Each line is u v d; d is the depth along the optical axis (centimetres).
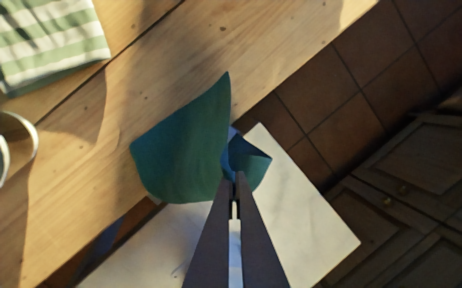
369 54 129.8
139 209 126.4
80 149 29.6
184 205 47.0
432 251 79.0
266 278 10.1
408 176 105.2
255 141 46.8
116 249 46.8
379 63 131.6
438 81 139.0
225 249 11.6
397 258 83.1
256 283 9.9
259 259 11.0
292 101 128.2
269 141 47.2
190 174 23.8
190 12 28.7
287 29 30.8
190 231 48.2
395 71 133.9
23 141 25.3
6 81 26.9
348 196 118.0
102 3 27.2
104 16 27.4
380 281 81.0
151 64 29.1
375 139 139.8
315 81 128.1
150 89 29.6
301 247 52.7
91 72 28.3
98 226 31.7
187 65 29.7
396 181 108.0
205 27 29.3
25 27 26.1
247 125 49.7
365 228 99.4
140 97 29.6
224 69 30.5
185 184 24.6
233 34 29.9
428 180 97.9
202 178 21.7
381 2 125.7
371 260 88.0
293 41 31.2
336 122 134.2
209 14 29.1
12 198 29.5
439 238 79.8
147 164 30.3
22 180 29.3
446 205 86.0
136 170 31.1
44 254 31.3
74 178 30.2
